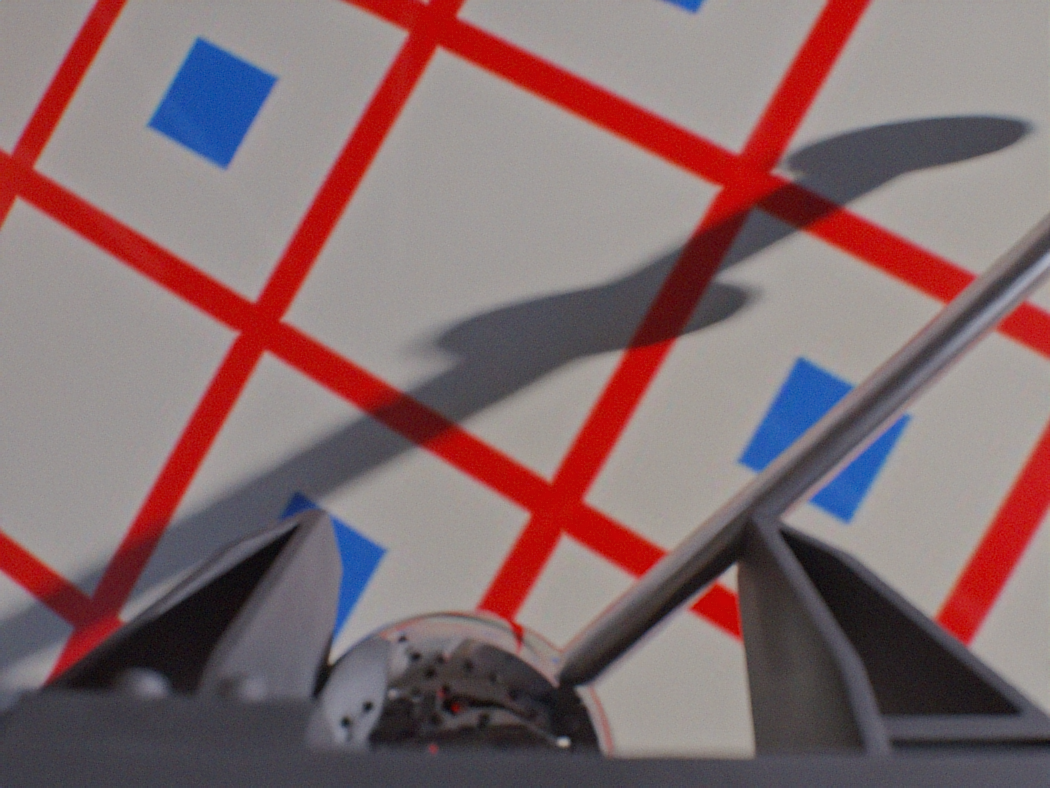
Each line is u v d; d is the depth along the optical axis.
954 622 0.154
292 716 0.058
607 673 0.120
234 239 0.184
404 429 0.174
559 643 0.166
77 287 0.190
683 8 0.171
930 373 0.126
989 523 0.154
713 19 0.169
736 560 0.123
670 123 0.169
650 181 0.169
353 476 0.175
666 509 0.164
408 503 0.173
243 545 0.109
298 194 0.182
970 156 0.159
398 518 0.173
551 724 0.109
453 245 0.175
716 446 0.163
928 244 0.159
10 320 0.192
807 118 0.165
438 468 0.172
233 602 0.111
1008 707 0.091
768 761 0.052
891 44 0.163
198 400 0.183
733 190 0.166
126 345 0.186
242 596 0.112
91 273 0.189
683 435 0.164
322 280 0.180
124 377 0.186
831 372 0.161
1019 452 0.154
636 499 0.165
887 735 0.087
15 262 0.193
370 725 0.108
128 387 0.186
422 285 0.176
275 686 0.097
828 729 0.085
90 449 0.186
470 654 0.112
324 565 0.119
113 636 0.097
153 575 0.181
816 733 0.089
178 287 0.185
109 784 0.050
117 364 0.187
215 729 0.057
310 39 0.184
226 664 0.083
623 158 0.170
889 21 0.163
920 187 0.160
